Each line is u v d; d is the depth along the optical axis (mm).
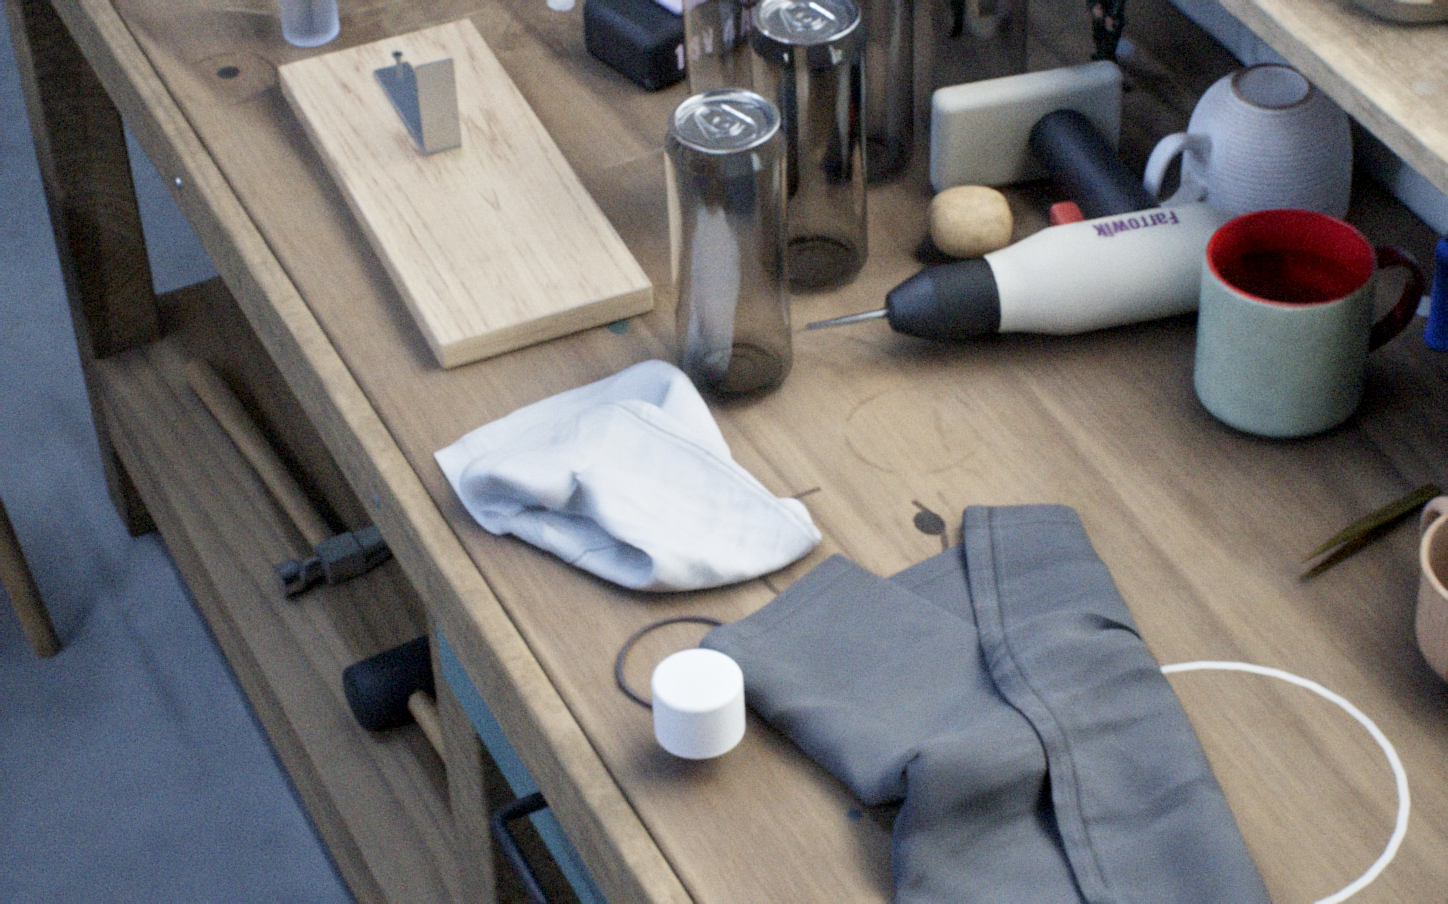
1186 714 1549
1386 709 1566
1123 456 1723
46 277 3414
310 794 2576
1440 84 1622
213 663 2938
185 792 2811
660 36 1993
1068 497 1699
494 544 1689
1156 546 1666
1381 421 1736
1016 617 1618
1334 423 1721
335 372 1808
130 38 2093
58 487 3142
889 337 1812
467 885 2111
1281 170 1831
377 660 2529
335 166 1935
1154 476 1709
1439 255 1746
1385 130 1612
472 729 1952
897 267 1863
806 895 1488
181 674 2928
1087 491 1702
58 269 3424
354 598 2668
